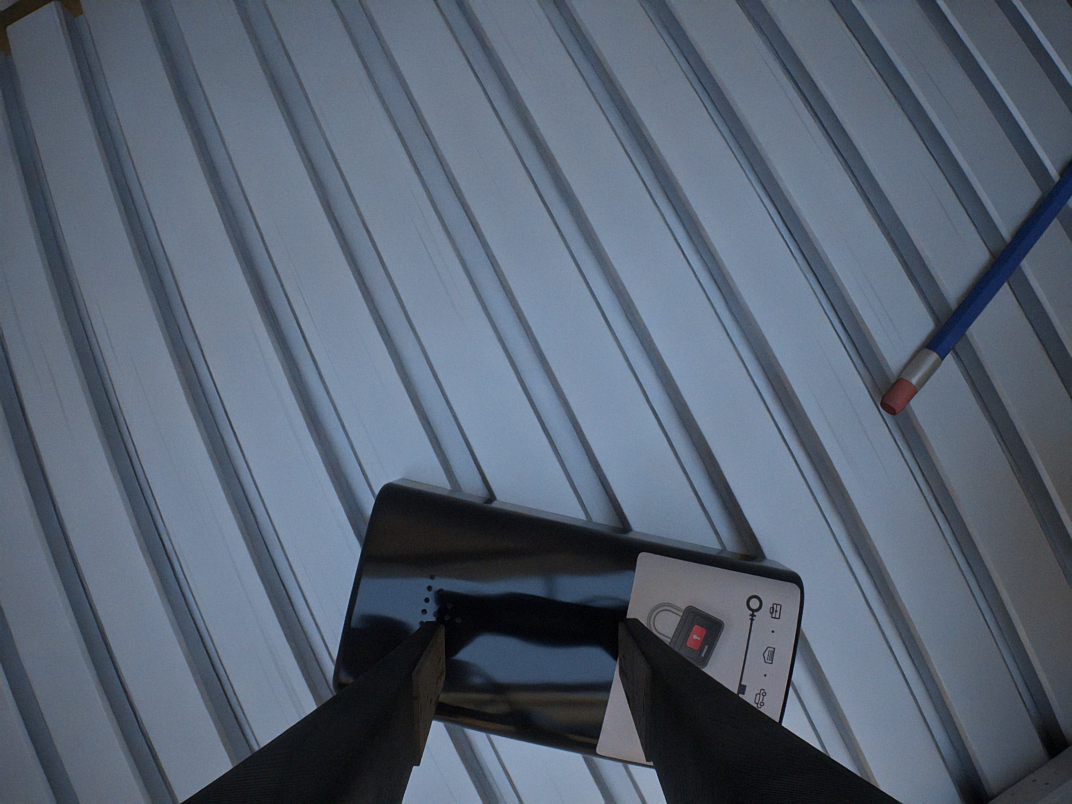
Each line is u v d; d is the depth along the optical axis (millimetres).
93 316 211
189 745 191
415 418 206
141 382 208
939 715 204
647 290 212
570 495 203
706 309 212
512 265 214
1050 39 228
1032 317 221
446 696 167
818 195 218
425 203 217
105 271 214
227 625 197
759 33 240
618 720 165
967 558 210
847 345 222
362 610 169
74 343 212
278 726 192
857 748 192
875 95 223
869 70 225
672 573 172
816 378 208
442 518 174
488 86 236
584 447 211
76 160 220
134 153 220
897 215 218
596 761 202
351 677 168
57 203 217
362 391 208
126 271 214
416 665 126
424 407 219
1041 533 201
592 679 166
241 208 229
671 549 178
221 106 223
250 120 222
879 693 194
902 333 211
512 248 215
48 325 211
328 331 210
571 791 190
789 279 213
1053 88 225
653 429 206
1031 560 200
